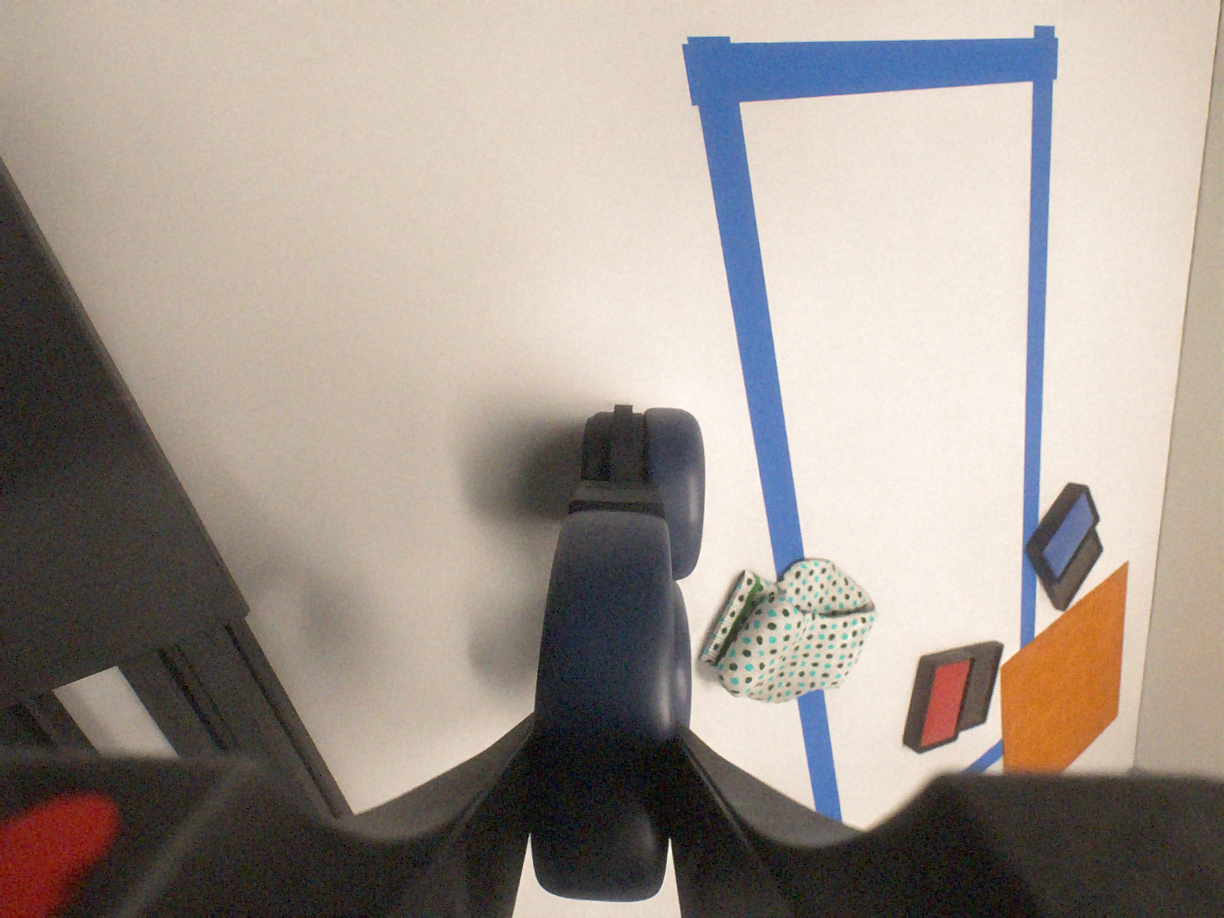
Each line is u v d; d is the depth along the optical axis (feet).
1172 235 1.634
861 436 1.165
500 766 0.273
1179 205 1.617
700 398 0.951
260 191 0.614
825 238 1.010
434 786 0.239
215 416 0.636
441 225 0.707
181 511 0.545
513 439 0.809
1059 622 1.795
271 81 0.599
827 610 1.176
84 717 0.635
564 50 0.734
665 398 0.918
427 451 0.755
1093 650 1.973
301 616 0.722
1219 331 1.722
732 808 0.220
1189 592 2.033
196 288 0.605
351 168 0.649
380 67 0.643
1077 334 1.493
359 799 0.808
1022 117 1.203
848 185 1.011
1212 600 1.976
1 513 0.484
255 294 0.630
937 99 1.073
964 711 1.599
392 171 0.669
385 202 0.672
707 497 1.002
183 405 0.620
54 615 0.515
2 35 0.504
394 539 0.757
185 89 0.569
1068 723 2.000
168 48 0.557
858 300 1.081
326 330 0.670
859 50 0.960
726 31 0.837
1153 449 1.876
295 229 0.636
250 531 0.675
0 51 0.505
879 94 1.002
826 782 1.360
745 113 0.881
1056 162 1.294
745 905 0.191
